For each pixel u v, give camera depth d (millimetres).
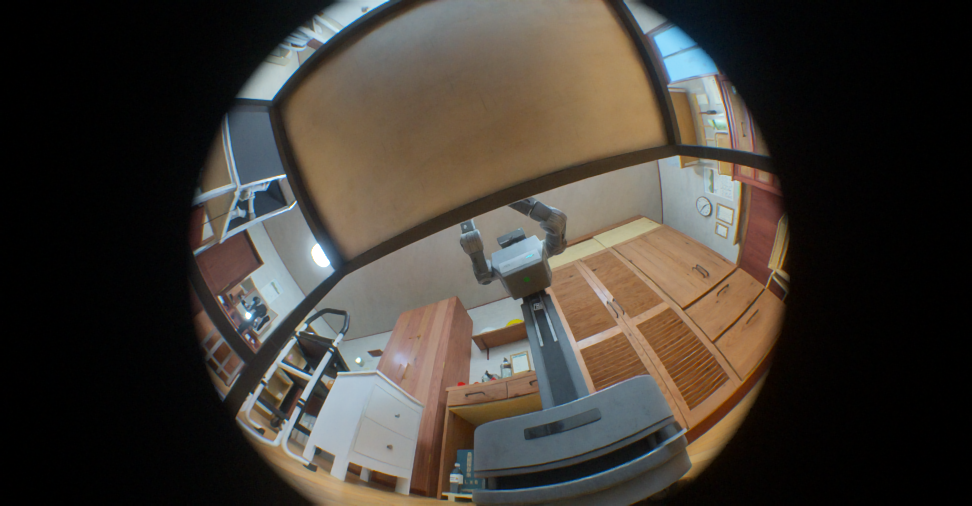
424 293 2781
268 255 2184
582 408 263
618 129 434
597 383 869
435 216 563
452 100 413
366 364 2148
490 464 235
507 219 2309
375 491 356
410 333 2075
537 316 883
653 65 277
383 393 812
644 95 365
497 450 254
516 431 276
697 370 573
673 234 1557
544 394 553
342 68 315
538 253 975
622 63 321
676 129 373
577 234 2397
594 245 2144
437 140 464
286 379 1633
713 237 1336
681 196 1701
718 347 563
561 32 295
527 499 152
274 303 2105
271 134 711
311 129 397
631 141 447
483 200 508
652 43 763
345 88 354
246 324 1152
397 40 299
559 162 494
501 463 228
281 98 289
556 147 474
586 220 2311
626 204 2196
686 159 1198
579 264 1876
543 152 482
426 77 374
